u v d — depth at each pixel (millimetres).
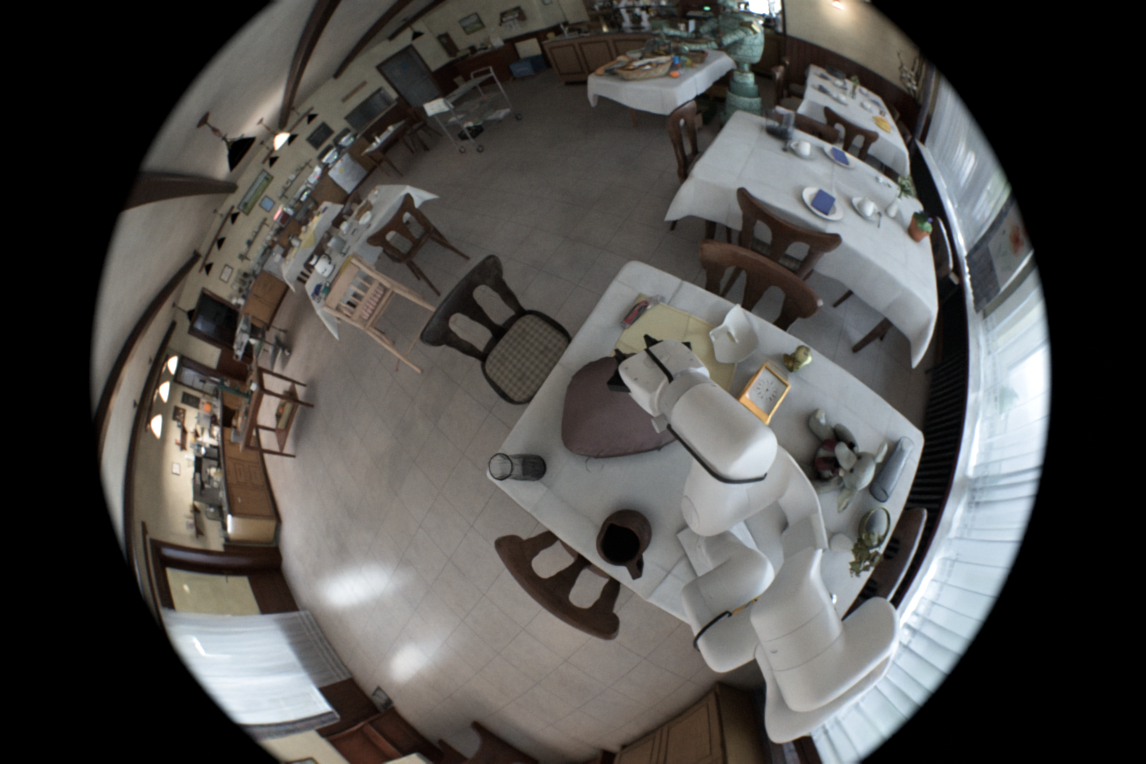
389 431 2079
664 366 360
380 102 4944
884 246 662
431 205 2901
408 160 3897
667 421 326
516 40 3257
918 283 572
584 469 826
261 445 3102
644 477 770
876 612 107
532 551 850
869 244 692
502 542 767
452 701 1252
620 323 920
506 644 1355
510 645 1347
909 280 594
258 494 2335
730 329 794
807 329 1377
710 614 356
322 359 2784
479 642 1398
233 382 3288
